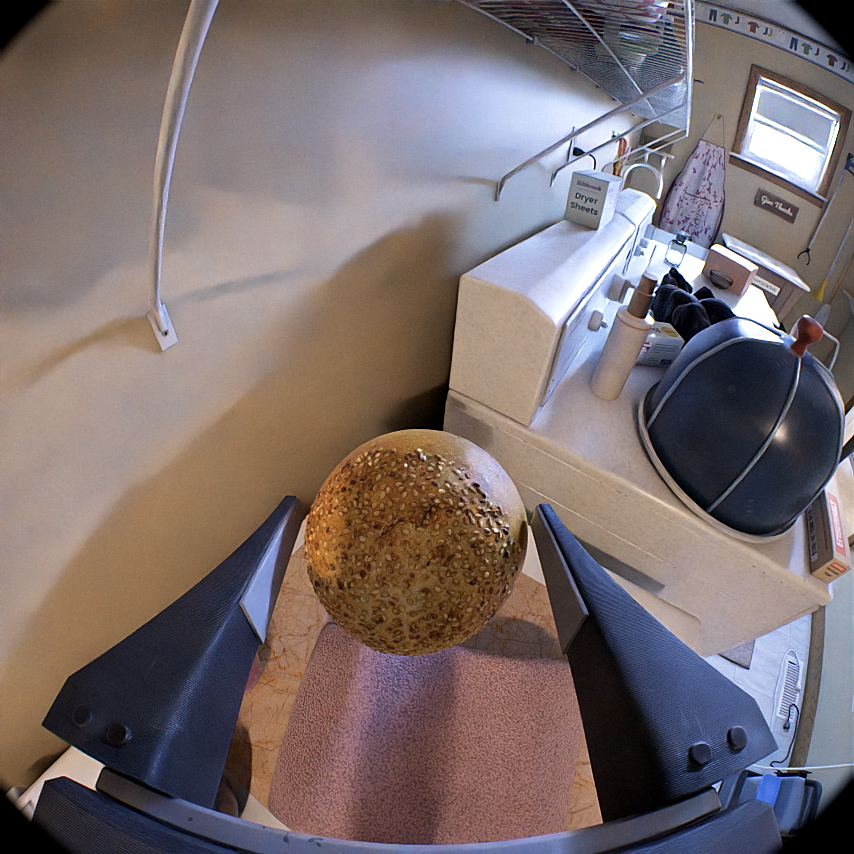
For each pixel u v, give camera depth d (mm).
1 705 170
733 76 1084
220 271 297
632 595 393
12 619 195
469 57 381
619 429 504
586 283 466
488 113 489
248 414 410
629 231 715
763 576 354
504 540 100
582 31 349
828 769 381
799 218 1334
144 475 314
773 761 588
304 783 207
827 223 1208
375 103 324
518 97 527
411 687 277
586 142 935
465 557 95
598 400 546
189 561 413
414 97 360
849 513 1302
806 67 727
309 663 309
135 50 126
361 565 94
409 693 273
